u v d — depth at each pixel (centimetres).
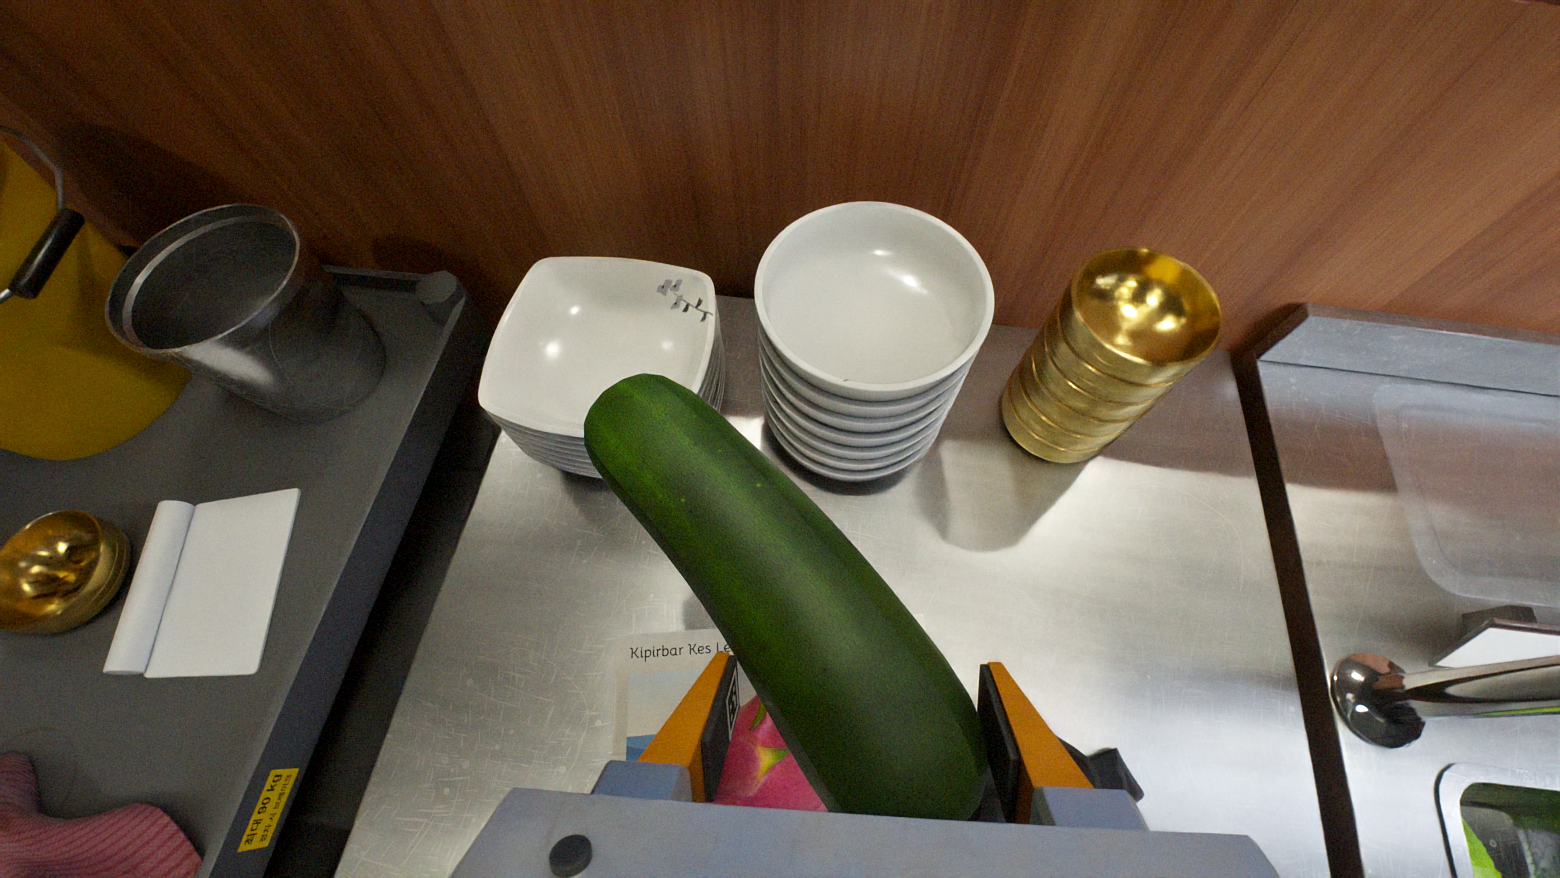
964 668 39.6
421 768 37.9
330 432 49.6
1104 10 30.3
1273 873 7.8
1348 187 36.4
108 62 42.4
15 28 40.7
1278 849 34.3
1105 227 42.4
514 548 44.2
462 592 42.9
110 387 46.3
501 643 41.2
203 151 49.2
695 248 51.1
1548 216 35.5
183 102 44.8
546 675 40.2
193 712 40.2
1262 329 48.8
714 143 41.4
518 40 36.8
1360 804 35.1
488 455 70.5
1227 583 41.4
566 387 41.4
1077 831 8.7
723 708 14.2
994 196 41.6
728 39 34.8
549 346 42.6
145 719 40.0
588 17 34.9
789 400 37.2
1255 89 32.3
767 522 15.7
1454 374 46.7
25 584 43.2
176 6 37.7
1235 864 8.0
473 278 59.7
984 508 44.4
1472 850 40.6
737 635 15.3
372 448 48.8
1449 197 35.7
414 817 36.7
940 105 36.4
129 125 47.7
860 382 31.4
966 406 48.3
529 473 46.8
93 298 43.6
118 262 46.7
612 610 42.0
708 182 44.5
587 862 8.6
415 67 39.5
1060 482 45.1
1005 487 45.1
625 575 43.1
